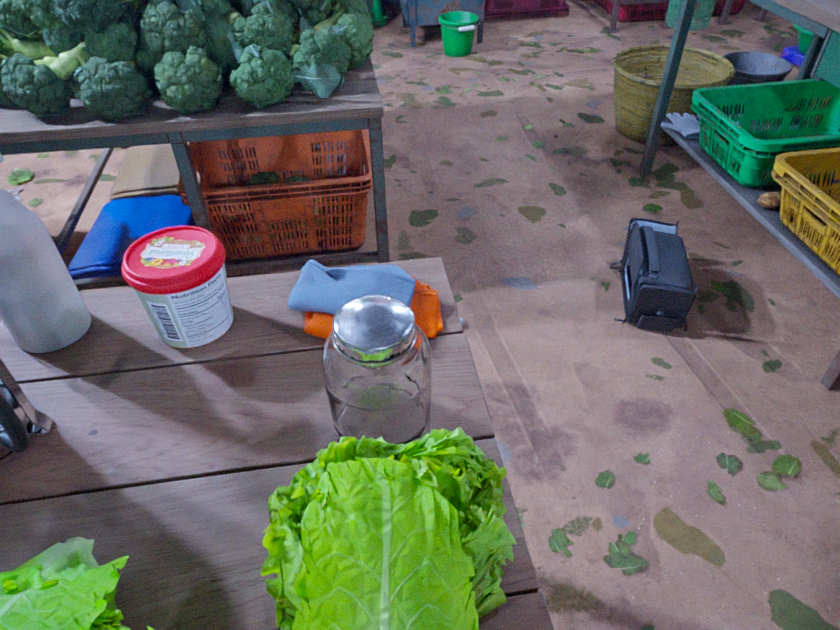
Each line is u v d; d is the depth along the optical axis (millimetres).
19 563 552
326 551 432
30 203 2385
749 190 1940
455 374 717
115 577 440
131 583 537
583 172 2527
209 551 558
